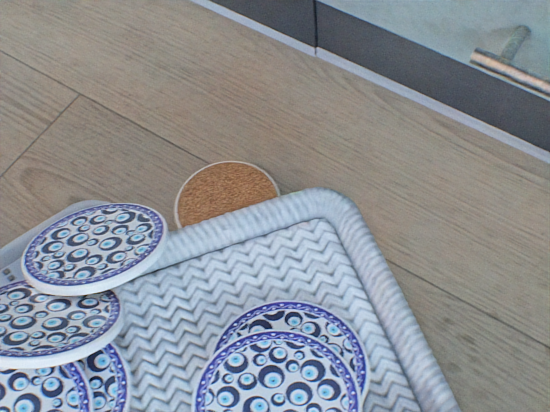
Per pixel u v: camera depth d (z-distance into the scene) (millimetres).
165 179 771
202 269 552
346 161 766
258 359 486
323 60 833
